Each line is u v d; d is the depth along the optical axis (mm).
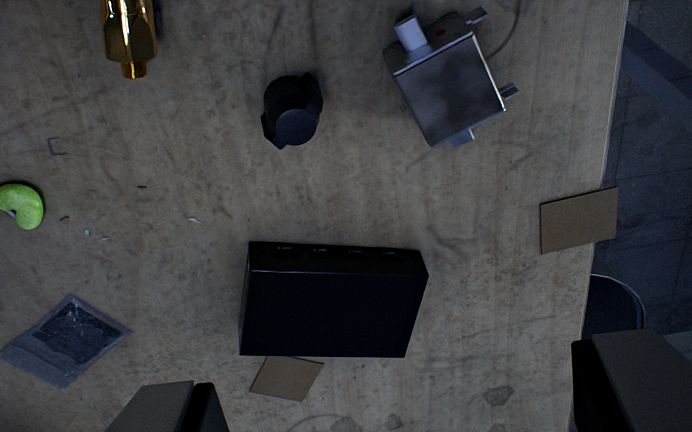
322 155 418
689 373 62
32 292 443
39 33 356
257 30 371
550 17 390
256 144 407
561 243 480
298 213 438
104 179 406
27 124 381
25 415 501
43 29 355
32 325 457
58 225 419
